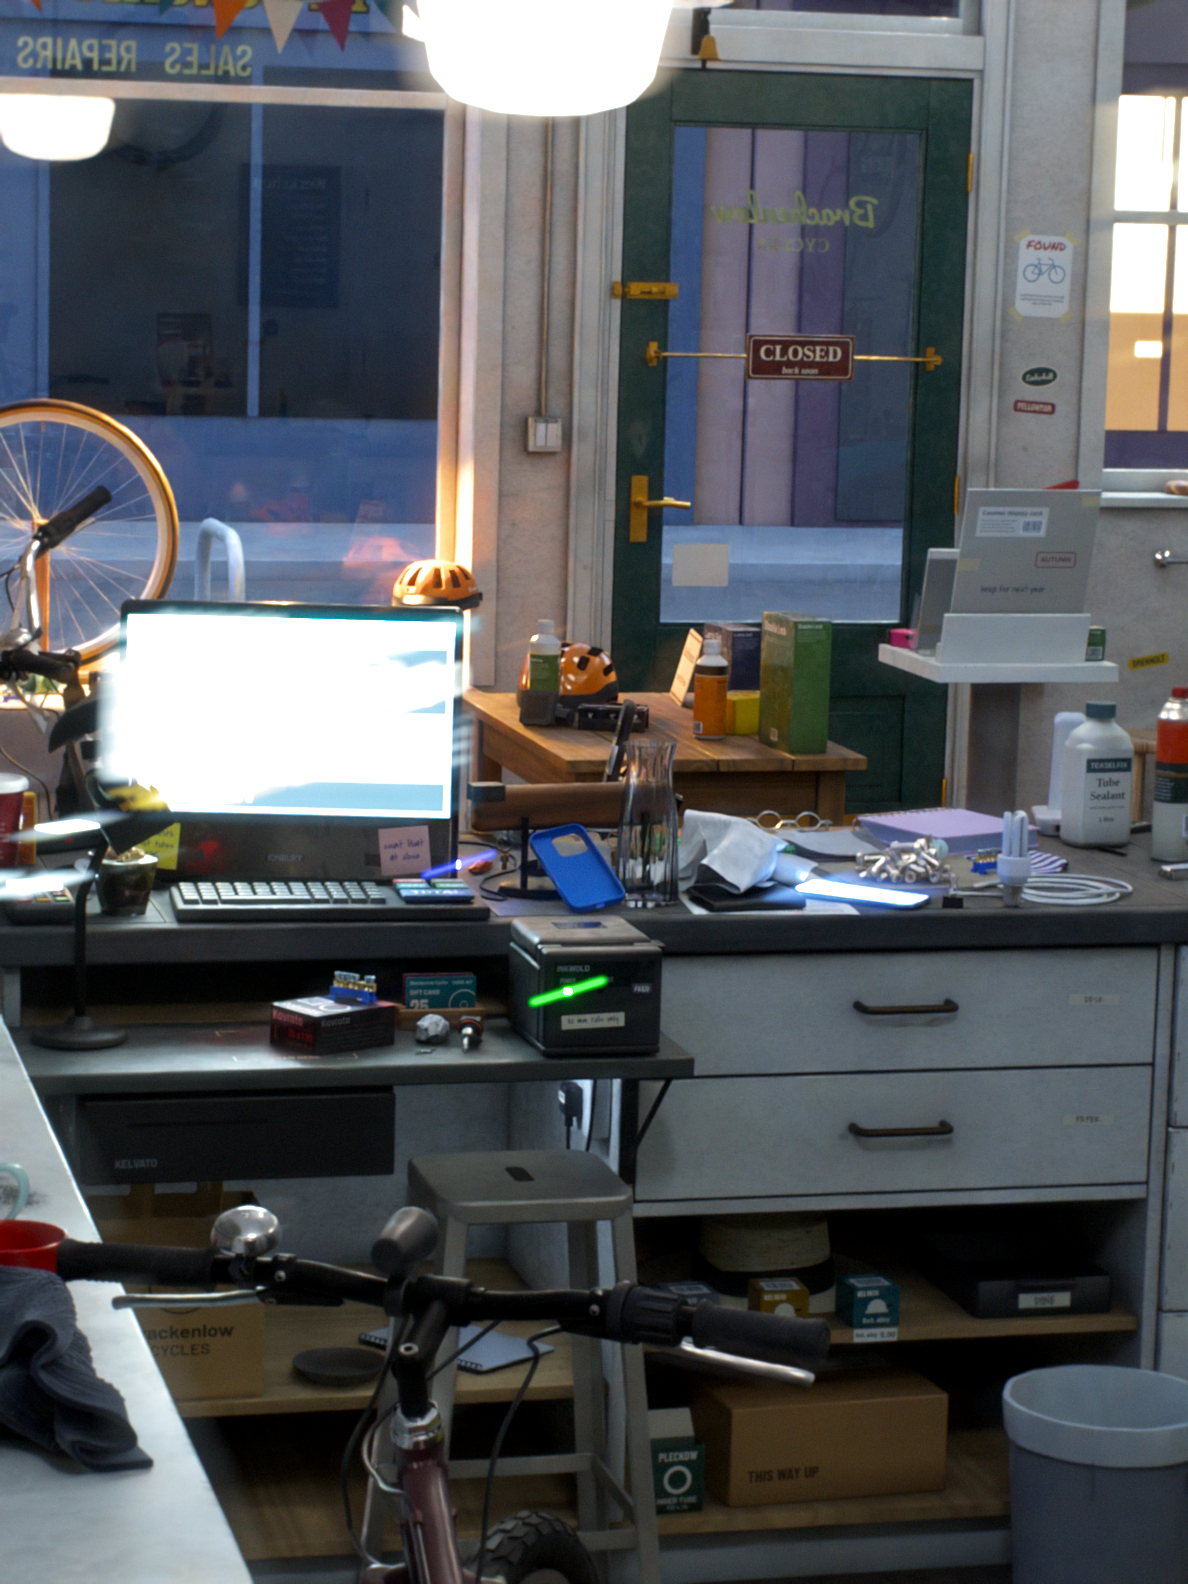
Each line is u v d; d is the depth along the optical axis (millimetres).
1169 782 5154
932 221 9769
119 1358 3015
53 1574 2535
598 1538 4444
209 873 4742
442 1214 4384
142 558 9486
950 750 9996
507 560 9631
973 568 5485
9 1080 3966
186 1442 2814
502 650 9662
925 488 9872
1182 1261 4902
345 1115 4335
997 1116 4820
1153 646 10092
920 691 9952
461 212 9647
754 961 4710
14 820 4719
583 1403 4710
